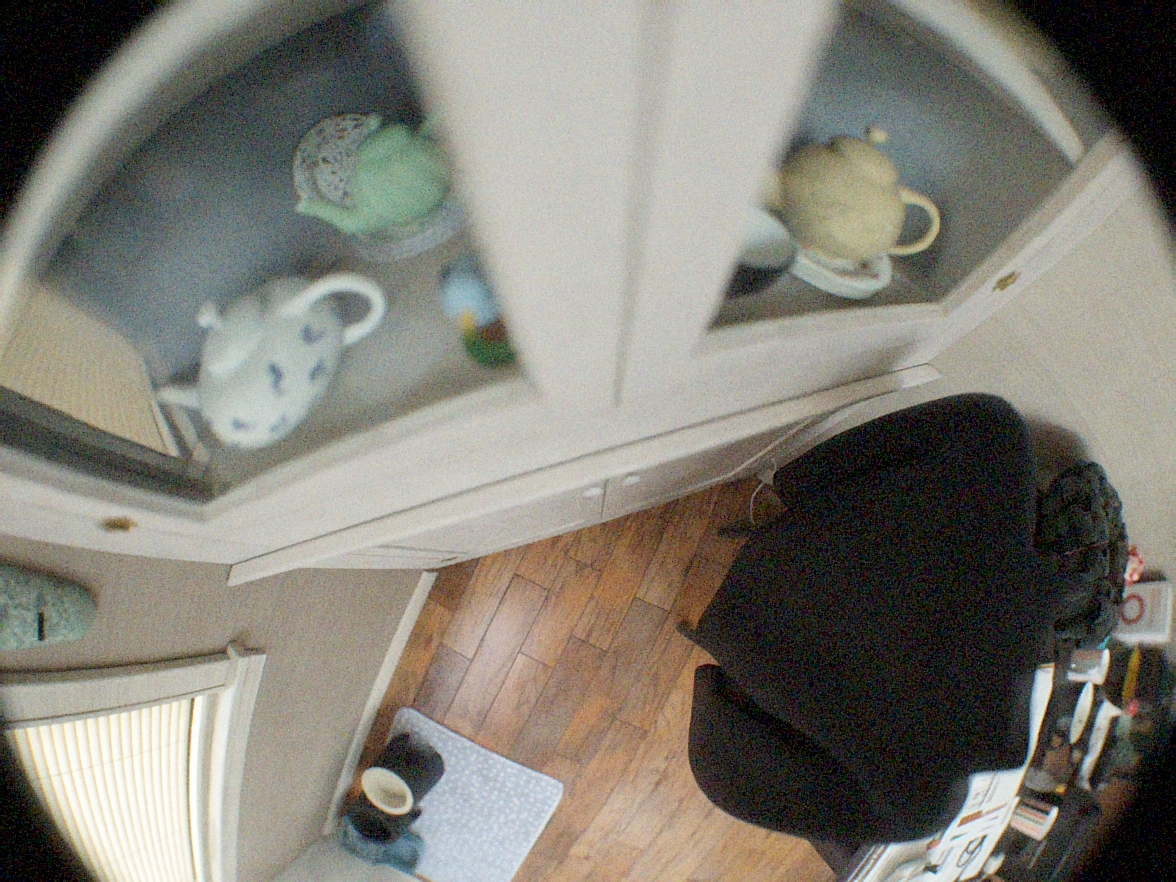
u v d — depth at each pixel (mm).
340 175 261
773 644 406
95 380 115
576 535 1138
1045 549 260
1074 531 203
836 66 143
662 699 999
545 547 1130
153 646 218
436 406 222
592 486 463
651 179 93
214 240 181
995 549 154
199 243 167
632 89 60
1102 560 148
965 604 161
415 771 797
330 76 165
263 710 452
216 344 166
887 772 151
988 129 93
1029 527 138
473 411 227
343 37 136
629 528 1139
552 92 58
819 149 185
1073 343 175
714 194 102
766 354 254
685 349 217
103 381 124
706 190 100
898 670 198
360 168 205
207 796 266
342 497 277
